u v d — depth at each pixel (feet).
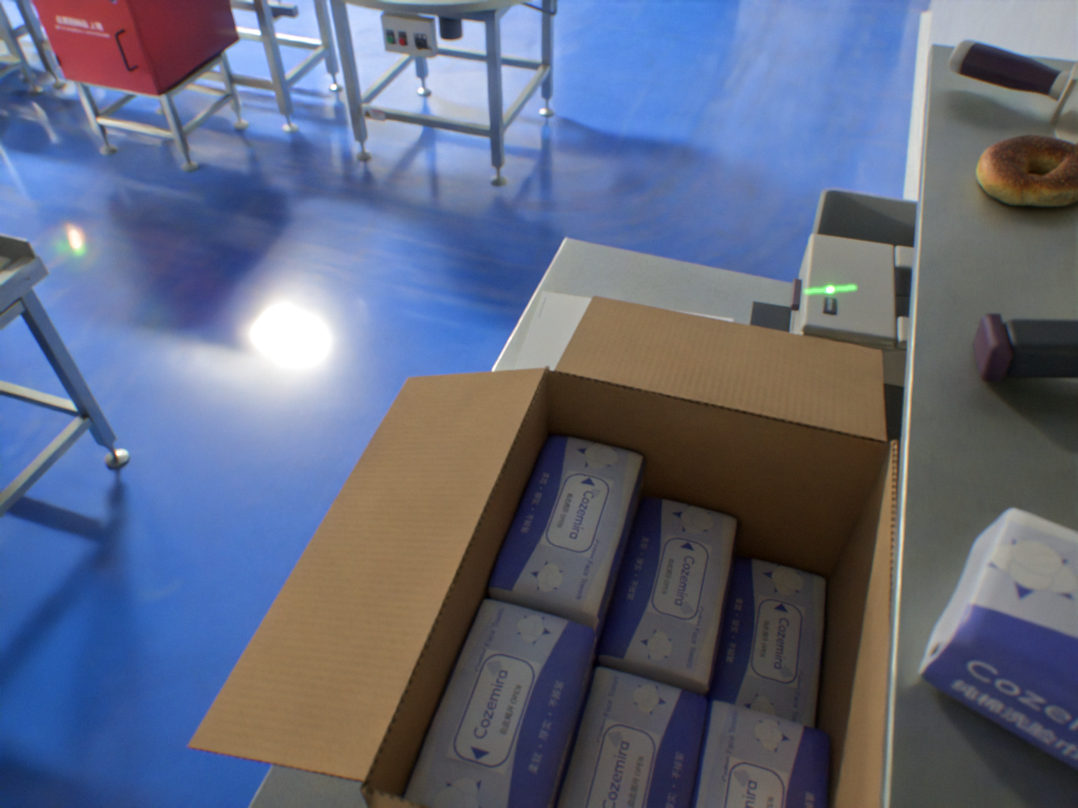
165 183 10.174
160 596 6.242
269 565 6.424
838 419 2.479
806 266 3.580
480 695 2.127
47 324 6.052
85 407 6.594
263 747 1.896
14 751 5.464
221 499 6.863
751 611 2.759
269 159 10.562
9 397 6.924
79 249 9.245
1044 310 2.199
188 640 5.995
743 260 9.087
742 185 10.122
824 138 10.888
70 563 6.445
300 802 2.575
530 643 2.229
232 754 1.912
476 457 2.391
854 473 2.525
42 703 5.683
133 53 9.290
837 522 2.702
